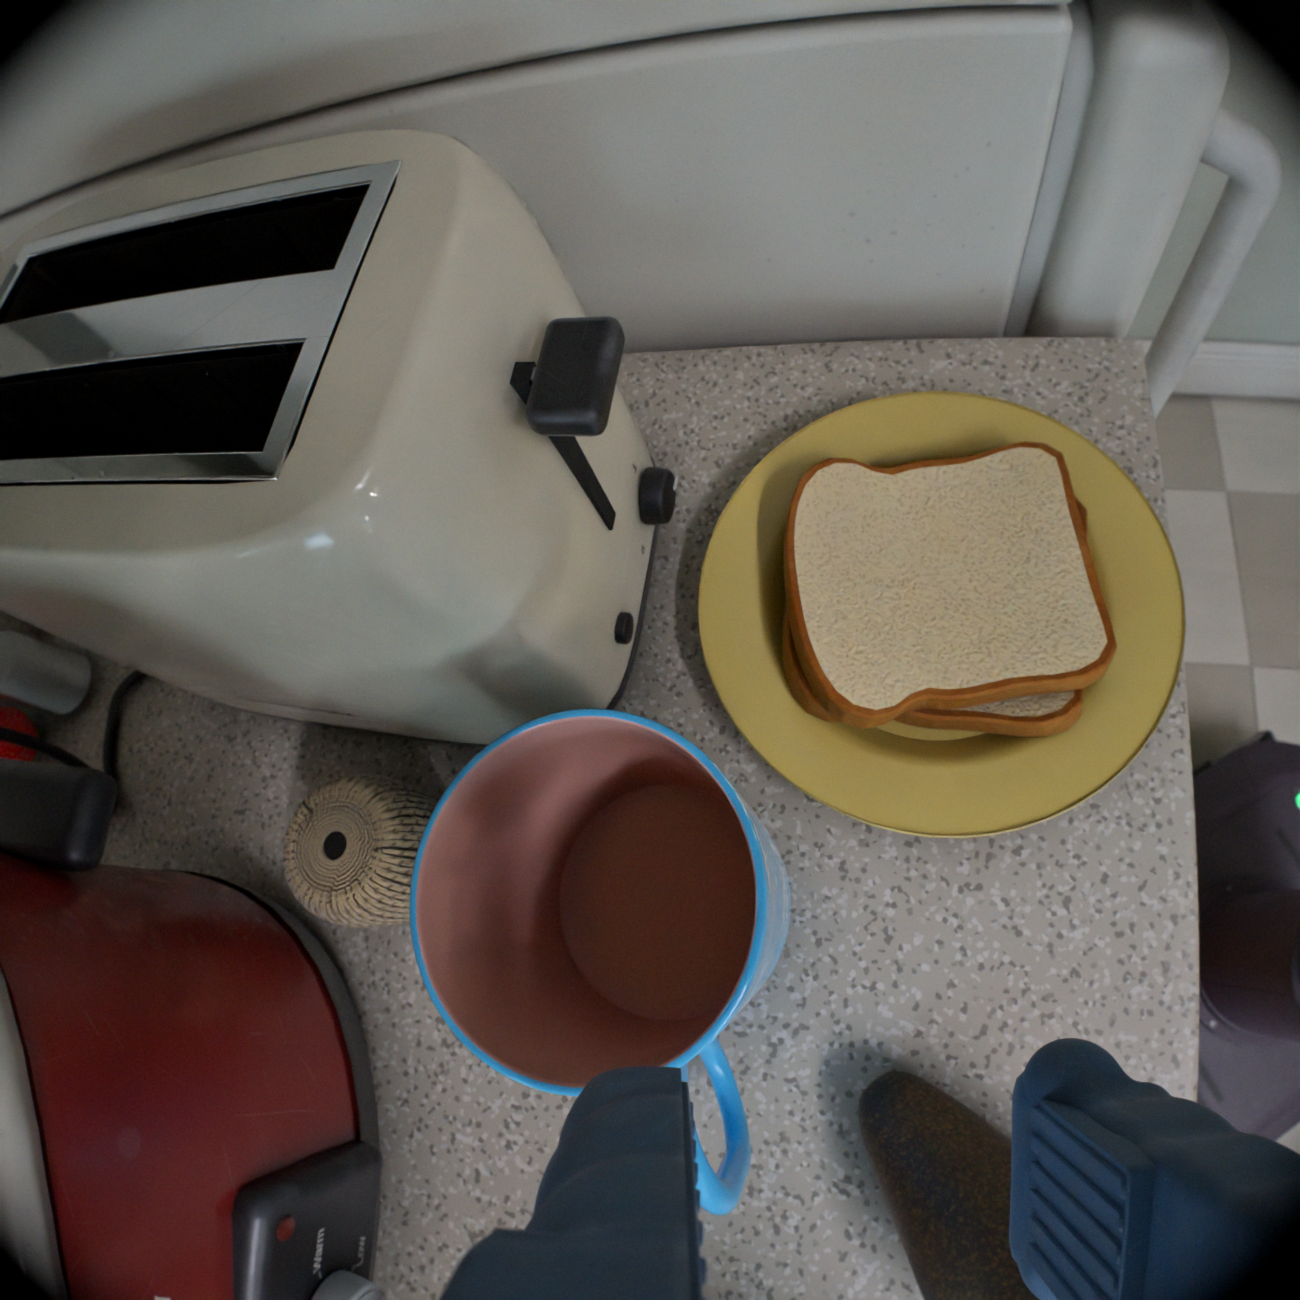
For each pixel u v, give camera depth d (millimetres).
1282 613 1088
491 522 201
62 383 220
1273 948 647
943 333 364
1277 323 1055
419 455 176
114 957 208
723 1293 251
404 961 319
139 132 292
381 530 174
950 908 275
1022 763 270
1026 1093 125
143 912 237
